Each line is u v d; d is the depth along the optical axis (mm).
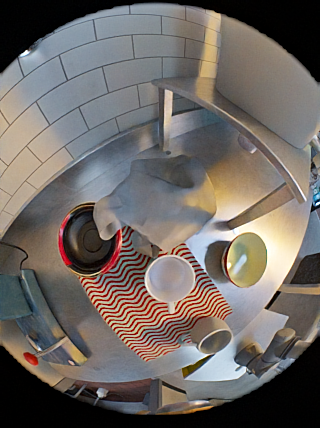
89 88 163
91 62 107
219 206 339
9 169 156
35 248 302
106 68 139
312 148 594
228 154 408
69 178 309
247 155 411
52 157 242
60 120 184
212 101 146
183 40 107
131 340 216
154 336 222
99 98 199
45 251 300
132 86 213
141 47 115
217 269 282
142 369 166
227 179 370
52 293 254
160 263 283
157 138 396
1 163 125
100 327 228
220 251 297
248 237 264
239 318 222
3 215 203
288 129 99
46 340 133
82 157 289
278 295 849
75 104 177
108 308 251
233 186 361
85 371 127
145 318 243
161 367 170
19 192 222
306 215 312
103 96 200
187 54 158
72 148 266
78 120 215
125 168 390
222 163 392
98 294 264
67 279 275
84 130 248
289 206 331
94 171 355
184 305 253
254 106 118
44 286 259
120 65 146
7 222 230
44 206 309
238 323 216
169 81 184
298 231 293
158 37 93
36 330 141
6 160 134
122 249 306
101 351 191
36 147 187
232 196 349
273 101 83
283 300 649
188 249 301
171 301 176
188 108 365
